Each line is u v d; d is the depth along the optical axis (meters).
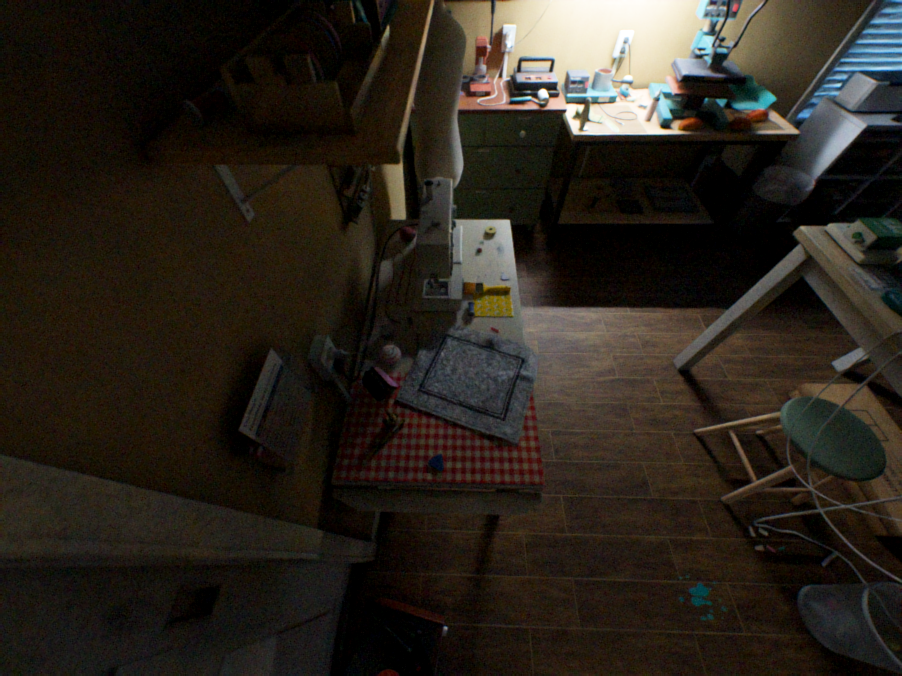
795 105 2.184
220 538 0.465
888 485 1.393
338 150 0.350
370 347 1.085
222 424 0.484
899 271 1.016
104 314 0.320
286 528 0.638
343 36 0.455
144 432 0.363
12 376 0.255
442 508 0.996
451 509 1.010
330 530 0.907
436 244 0.944
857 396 1.623
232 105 0.395
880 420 1.553
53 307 0.280
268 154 0.355
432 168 1.373
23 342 0.261
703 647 1.202
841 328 1.996
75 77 0.294
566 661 1.186
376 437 0.913
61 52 0.283
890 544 1.372
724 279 2.239
